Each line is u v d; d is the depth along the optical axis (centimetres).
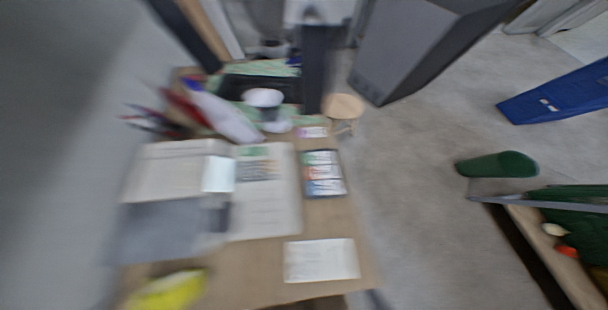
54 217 25.9
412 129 134.9
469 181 114.7
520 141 130.2
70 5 33.4
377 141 129.3
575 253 75.6
